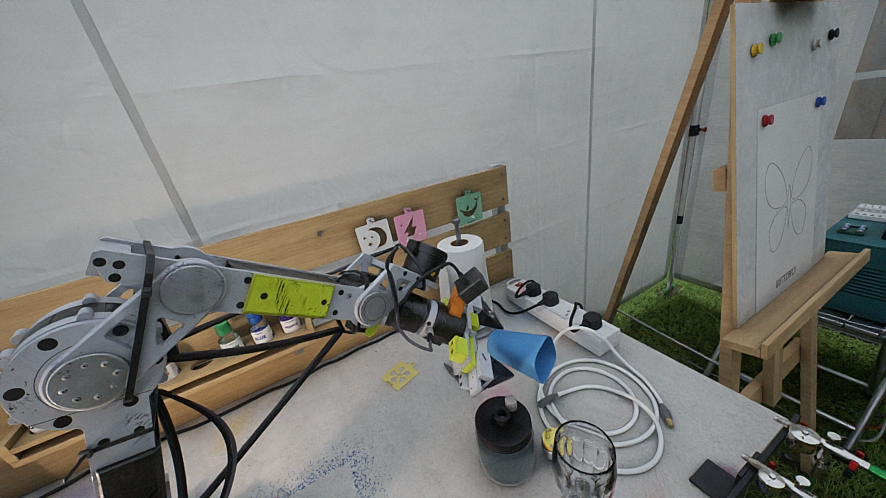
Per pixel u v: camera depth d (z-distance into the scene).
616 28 1.221
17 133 0.592
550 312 0.759
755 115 0.568
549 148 1.231
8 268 0.635
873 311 0.922
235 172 0.770
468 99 1.009
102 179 0.663
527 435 0.440
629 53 1.293
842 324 0.945
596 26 1.172
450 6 0.901
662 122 1.530
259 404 0.695
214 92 0.709
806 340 0.883
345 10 0.783
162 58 0.654
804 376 0.923
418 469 0.512
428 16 0.880
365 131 0.887
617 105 1.347
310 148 0.833
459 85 0.981
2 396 0.202
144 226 0.717
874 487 0.981
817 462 0.393
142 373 0.244
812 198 0.731
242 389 0.715
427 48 0.903
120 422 0.246
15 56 0.566
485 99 1.039
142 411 0.254
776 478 0.345
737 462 0.451
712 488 0.423
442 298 0.814
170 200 0.726
